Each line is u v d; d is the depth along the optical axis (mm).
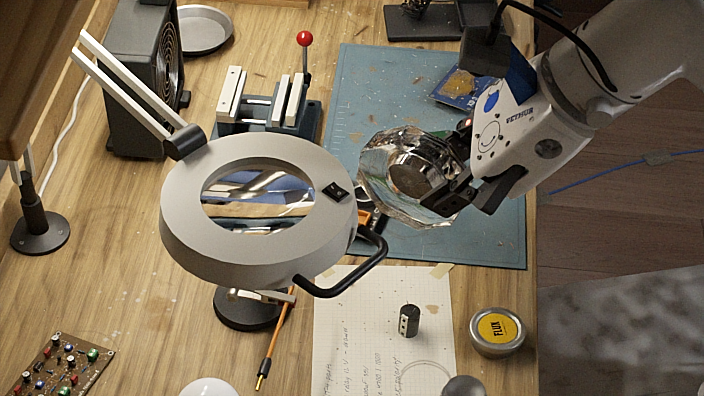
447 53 1489
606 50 769
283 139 877
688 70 762
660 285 1374
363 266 794
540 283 2243
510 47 817
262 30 1519
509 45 816
